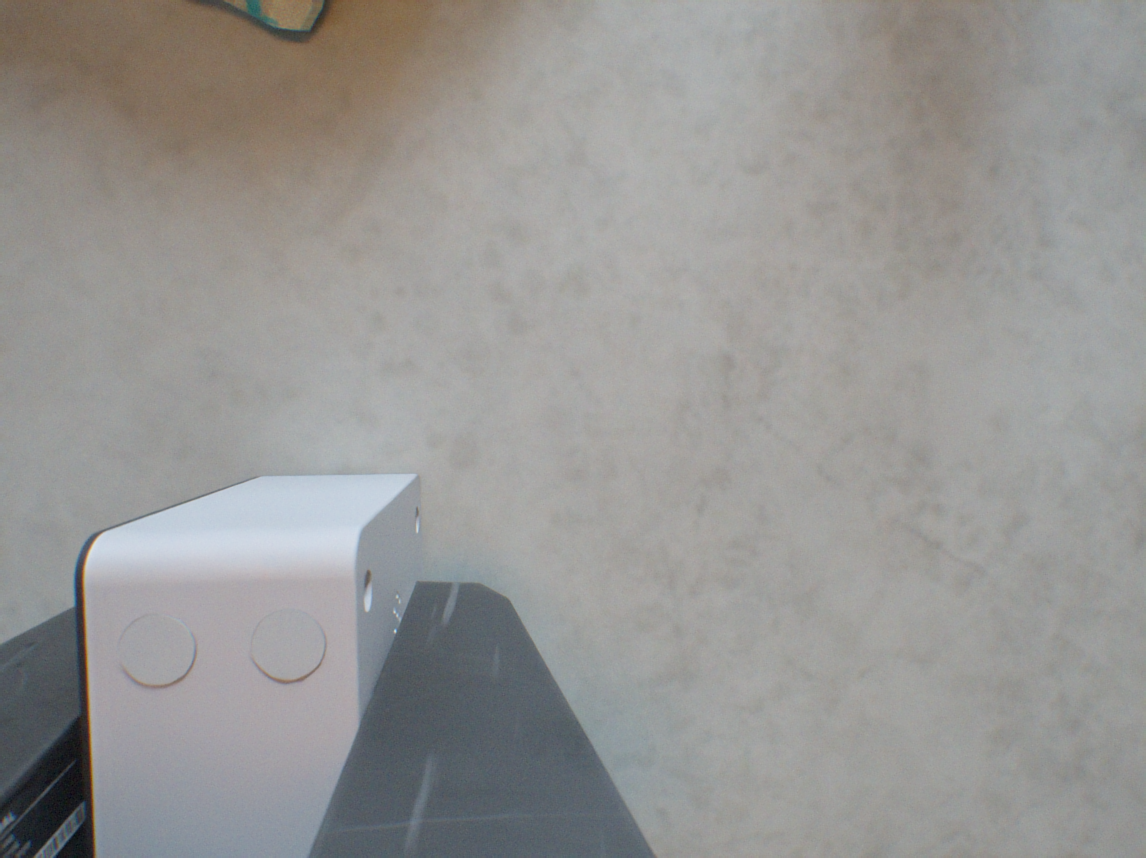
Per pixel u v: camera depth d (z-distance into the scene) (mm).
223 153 139
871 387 152
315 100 140
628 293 147
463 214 143
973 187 151
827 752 157
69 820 83
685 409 149
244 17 138
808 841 158
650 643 152
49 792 80
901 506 155
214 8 137
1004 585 158
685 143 146
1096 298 155
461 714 86
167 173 138
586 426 148
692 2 144
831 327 151
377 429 145
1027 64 151
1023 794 161
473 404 146
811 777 157
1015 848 162
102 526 141
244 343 141
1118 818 163
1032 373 155
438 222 143
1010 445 156
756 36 146
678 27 144
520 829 70
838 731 157
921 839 160
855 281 151
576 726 85
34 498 140
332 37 139
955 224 152
